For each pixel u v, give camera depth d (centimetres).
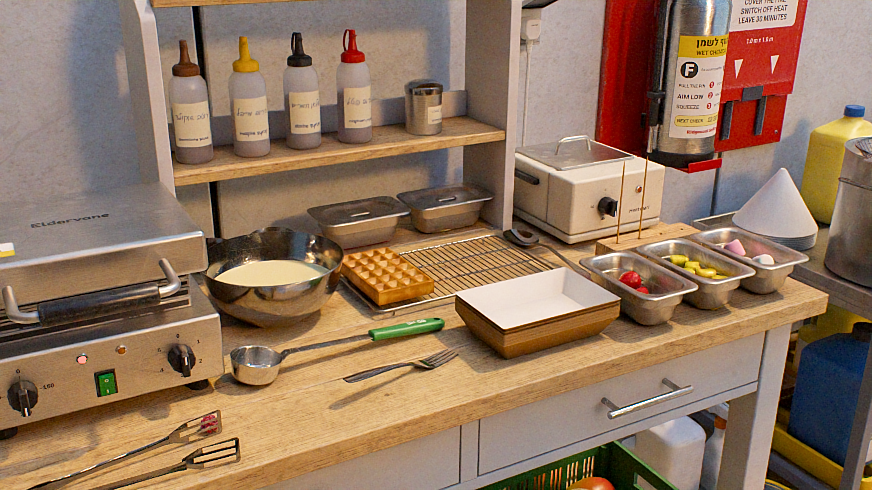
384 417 107.7
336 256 136.0
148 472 94.4
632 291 127.4
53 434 104.2
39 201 115.7
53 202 115.4
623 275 135.9
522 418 122.6
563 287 135.6
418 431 108.8
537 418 124.1
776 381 149.2
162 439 100.0
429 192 170.4
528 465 126.4
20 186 145.1
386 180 178.8
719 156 226.3
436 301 138.8
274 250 141.4
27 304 101.3
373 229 158.5
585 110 198.3
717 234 151.2
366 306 137.0
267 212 168.2
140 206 114.1
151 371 107.5
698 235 148.8
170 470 95.6
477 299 128.9
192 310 110.2
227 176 138.2
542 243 162.6
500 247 160.6
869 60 241.0
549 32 186.4
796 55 220.0
